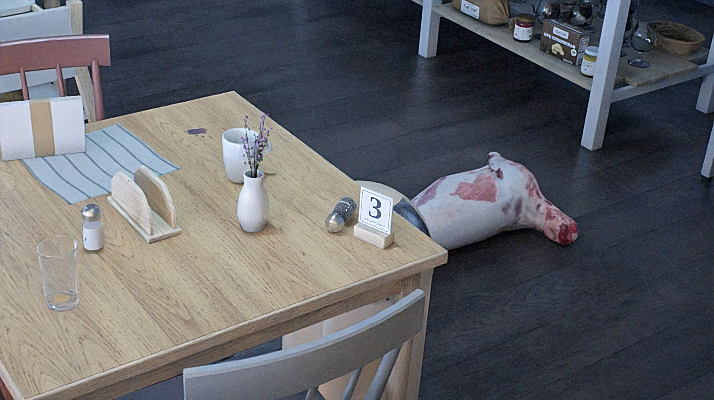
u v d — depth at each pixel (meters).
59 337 1.648
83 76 2.700
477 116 4.157
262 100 4.173
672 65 4.096
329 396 2.373
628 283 3.194
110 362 1.603
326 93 4.264
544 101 4.317
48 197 2.012
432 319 2.980
